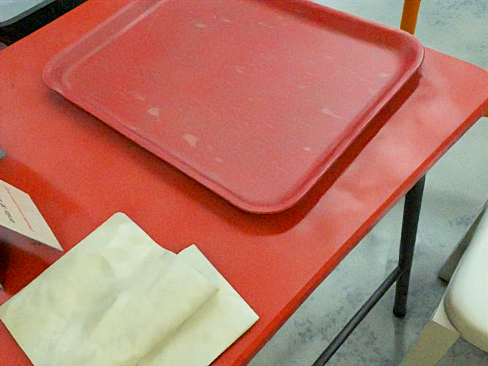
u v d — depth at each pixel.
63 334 0.437
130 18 0.729
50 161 0.587
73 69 0.683
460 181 1.320
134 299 0.433
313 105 0.573
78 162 0.579
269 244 0.472
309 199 0.497
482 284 0.691
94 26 0.746
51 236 0.509
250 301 0.440
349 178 0.506
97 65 0.682
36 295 0.461
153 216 0.514
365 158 0.519
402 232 0.831
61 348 0.427
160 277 0.442
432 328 0.722
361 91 0.575
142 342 0.411
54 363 0.418
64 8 1.210
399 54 0.600
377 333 1.111
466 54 1.606
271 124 0.565
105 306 0.440
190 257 0.456
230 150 0.550
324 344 1.113
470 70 0.572
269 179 0.517
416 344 0.786
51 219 0.533
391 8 1.810
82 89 0.655
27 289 0.470
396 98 0.564
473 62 1.579
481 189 1.297
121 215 0.512
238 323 0.424
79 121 0.623
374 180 0.500
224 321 0.428
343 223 0.474
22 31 1.172
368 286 1.180
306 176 0.511
